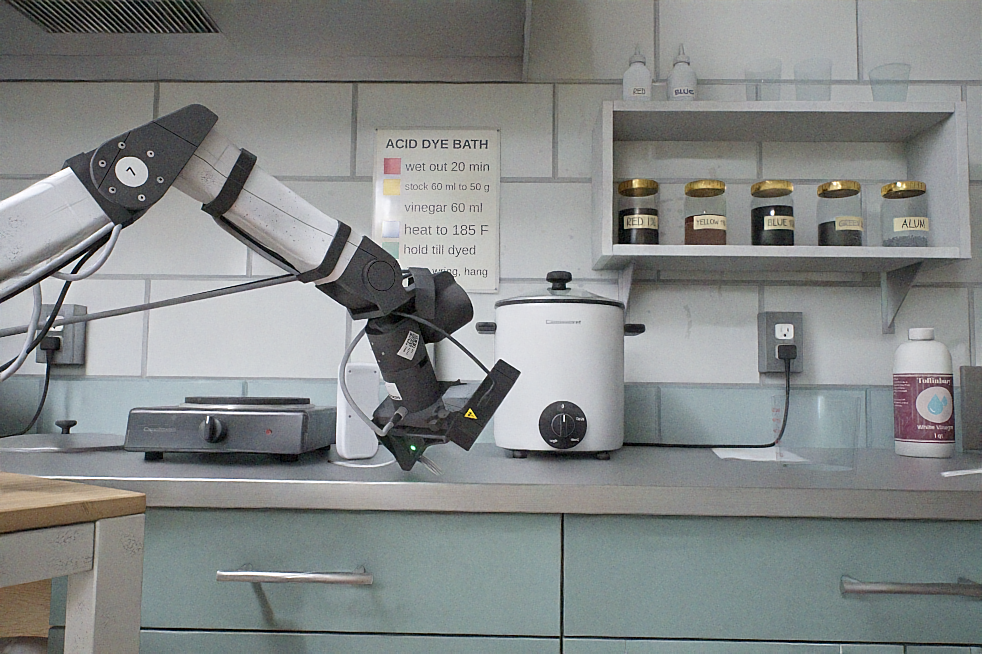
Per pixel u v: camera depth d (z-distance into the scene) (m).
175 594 0.867
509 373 0.868
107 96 1.560
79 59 1.555
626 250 1.342
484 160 1.527
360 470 0.956
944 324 1.489
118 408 1.512
